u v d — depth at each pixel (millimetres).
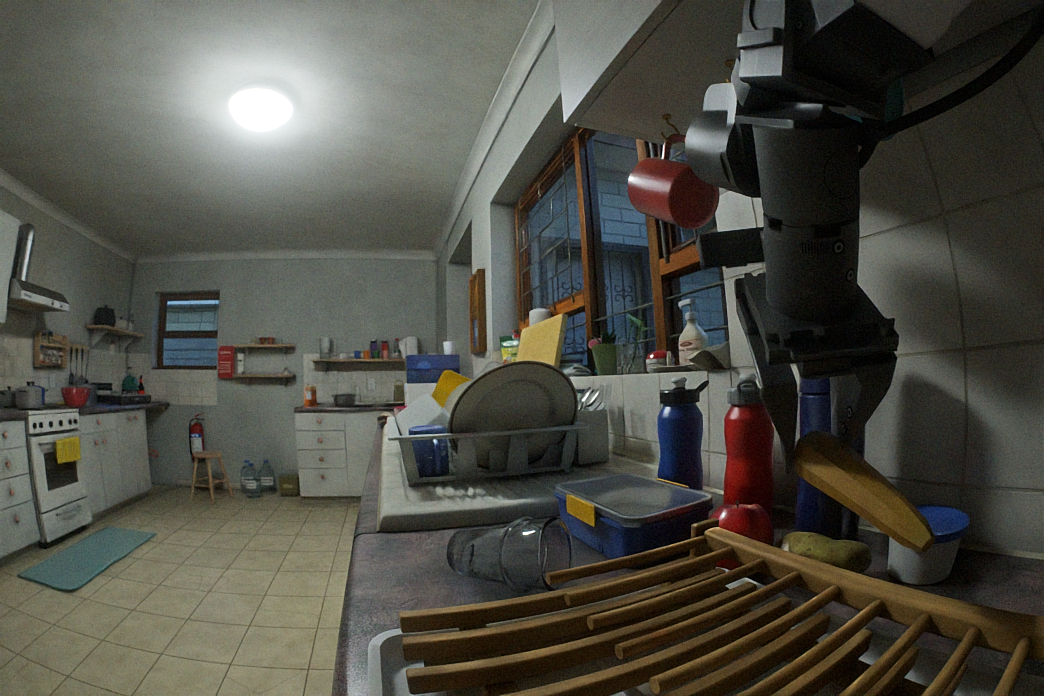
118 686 696
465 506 618
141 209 2492
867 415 199
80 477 1867
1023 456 215
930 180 320
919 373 354
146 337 3505
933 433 330
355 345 4253
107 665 767
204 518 2692
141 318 3496
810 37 128
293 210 3090
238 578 1841
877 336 182
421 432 812
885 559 311
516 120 1860
